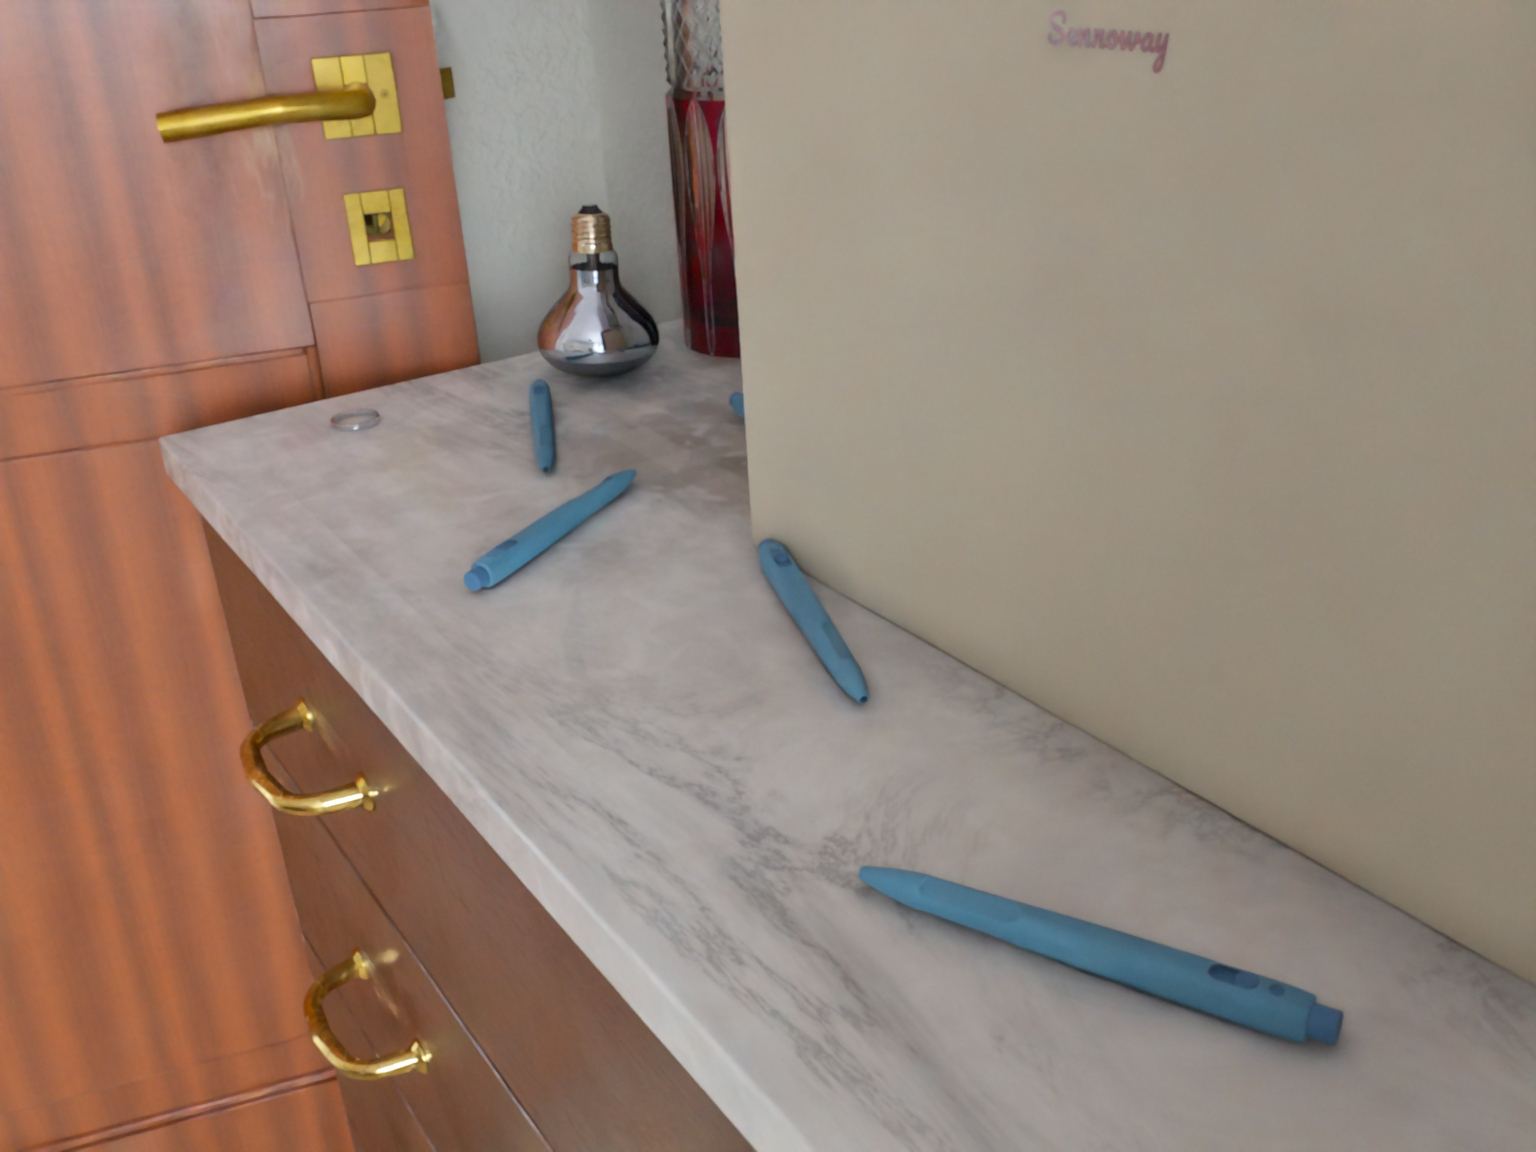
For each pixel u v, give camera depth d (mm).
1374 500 402
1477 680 391
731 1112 404
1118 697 513
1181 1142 363
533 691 583
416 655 616
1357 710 428
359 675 625
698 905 456
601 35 1254
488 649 618
